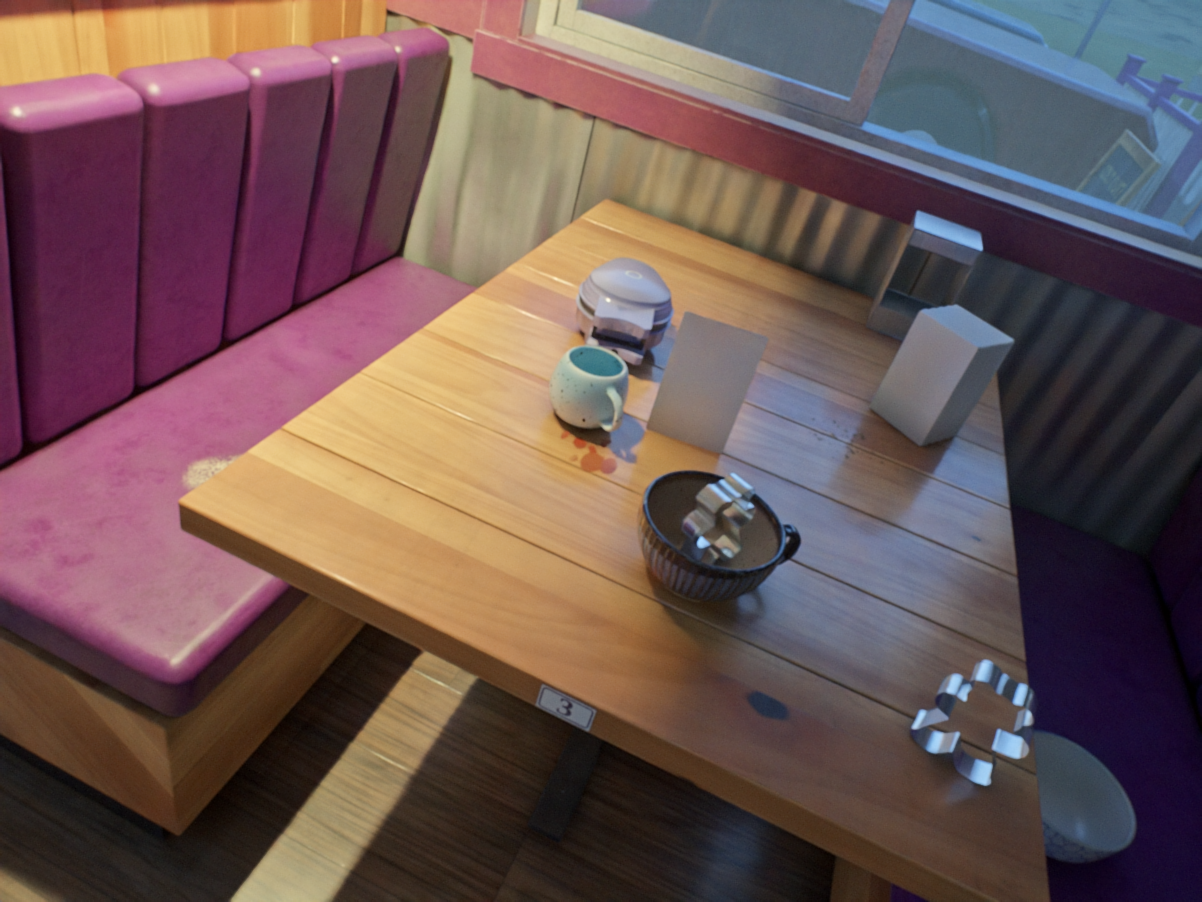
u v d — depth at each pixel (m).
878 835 0.631
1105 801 1.026
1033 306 1.471
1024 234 1.410
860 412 1.173
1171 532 1.508
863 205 1.481
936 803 0.667
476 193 1.770
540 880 1.278
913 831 0.641
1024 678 0.809
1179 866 1.025
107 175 0.995
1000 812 0.675
